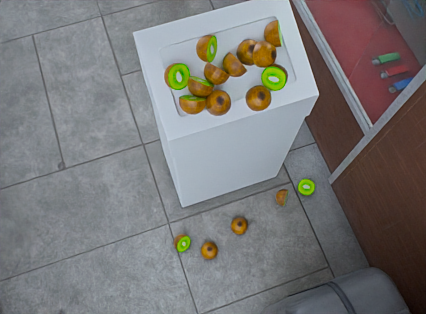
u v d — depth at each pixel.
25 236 1.362
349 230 1.375
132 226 1.376
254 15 0.913
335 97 1.206
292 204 1.406
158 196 1.415
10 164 1.454
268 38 0.882
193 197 1.329
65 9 1.703
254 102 0.875
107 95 1.557
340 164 1.305
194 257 1.340
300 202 1.411
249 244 1.356
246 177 1.325
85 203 1.404
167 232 1.369
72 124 1.512
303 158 1.468
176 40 0.890
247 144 1.060
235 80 0.909
